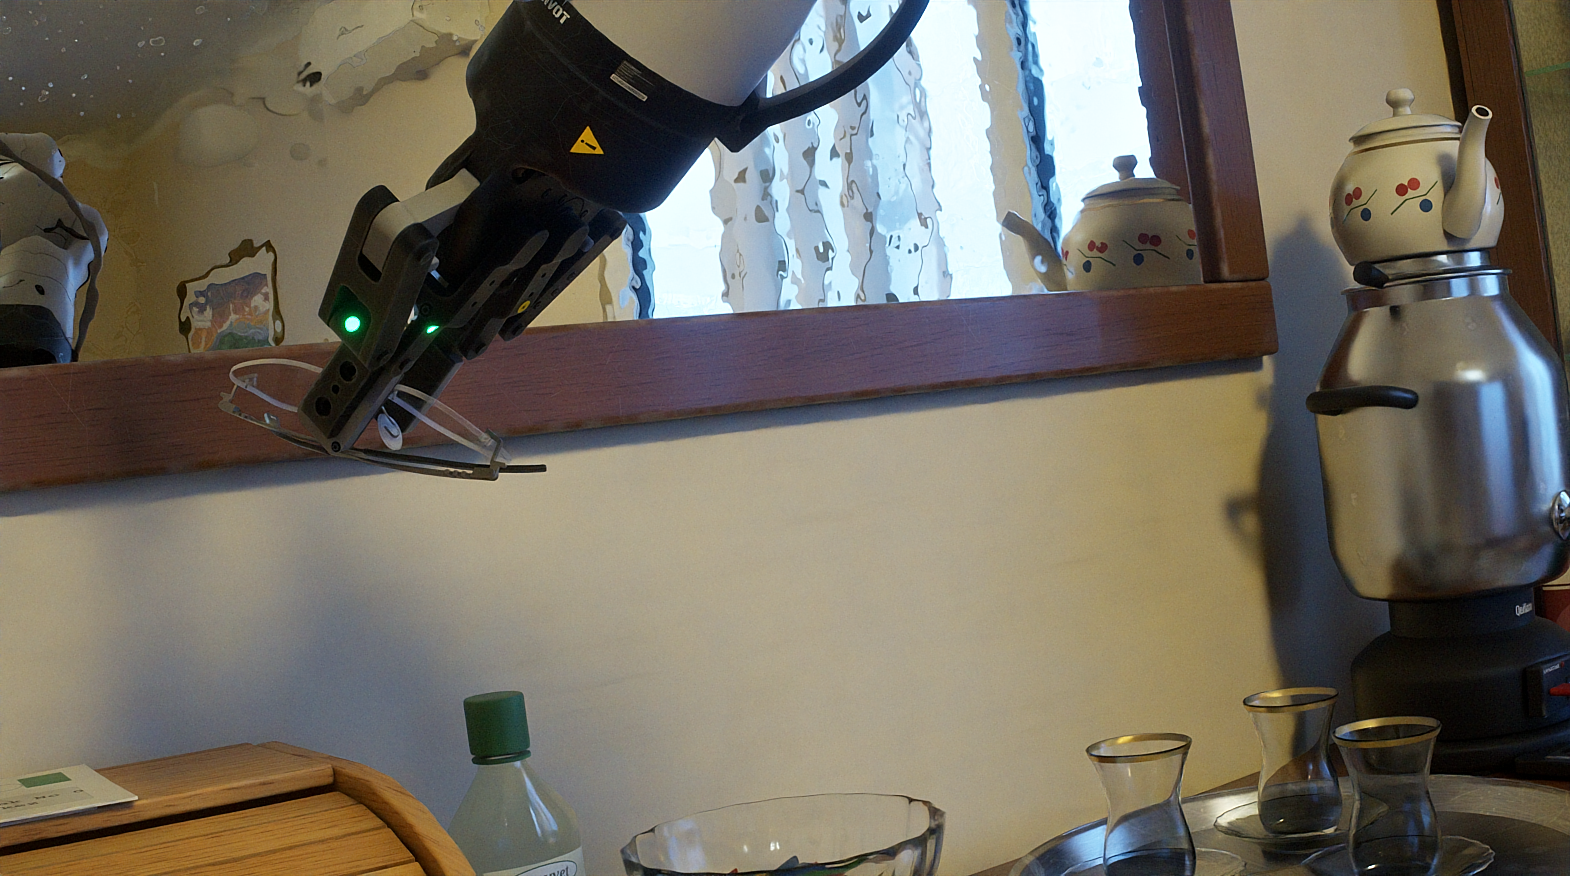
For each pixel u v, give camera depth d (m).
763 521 1.089
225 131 0.883
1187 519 1.326
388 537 0.938
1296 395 1.421
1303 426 1.424
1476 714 1.195
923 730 1.153
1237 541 1.361
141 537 0.856
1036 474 1.232
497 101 0.510
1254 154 1.413
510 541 0.983
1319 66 1.482
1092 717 1.249
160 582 0.860
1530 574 1.195
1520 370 1.190
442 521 0.959
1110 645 1.266
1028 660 1.215
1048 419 1.244
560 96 0.502
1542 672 1.175
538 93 0.503
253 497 0.894
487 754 0.854
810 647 1.103
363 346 0.526
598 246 0.607
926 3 0.470
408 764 0.934
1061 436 1.250
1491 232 1.235
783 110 0.520
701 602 1.057
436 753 0.945
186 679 0.864
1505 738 1.188
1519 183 1.551
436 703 0.947
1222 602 1.345
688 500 1.057
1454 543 1.189
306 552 0.909
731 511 1.075
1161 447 1.314
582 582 1.009
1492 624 1.224
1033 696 1.215
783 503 1.099
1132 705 1.275
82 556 0.836
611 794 1.009
